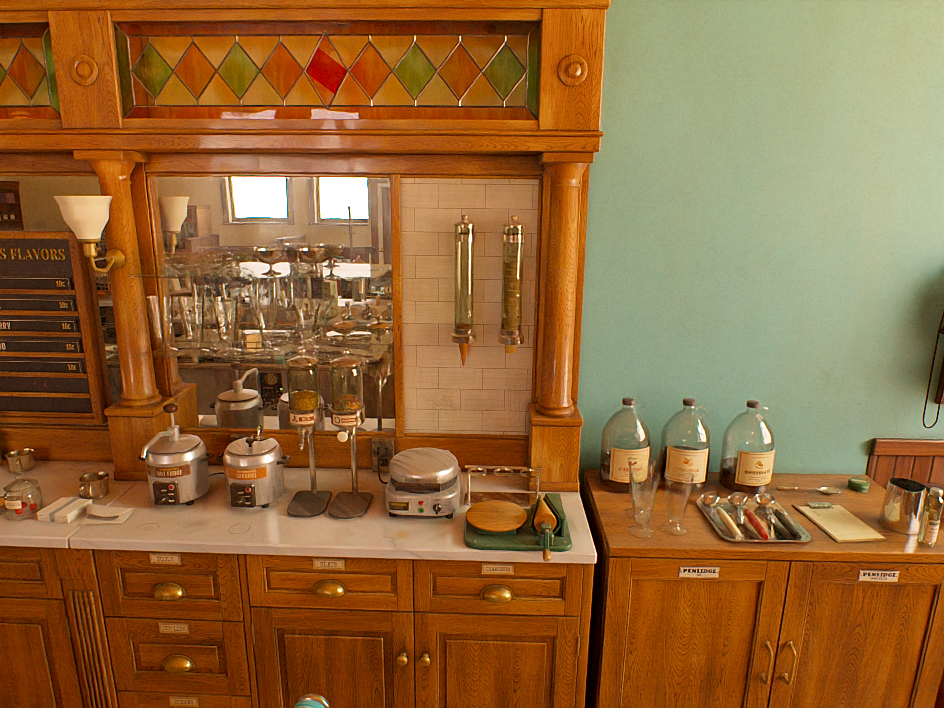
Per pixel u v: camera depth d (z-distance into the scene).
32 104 1.967
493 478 2.152
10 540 1.748
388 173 1.970
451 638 1.809
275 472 1.927
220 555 1.759
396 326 2.081
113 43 1.762
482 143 1.792
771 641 1.795
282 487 1.975
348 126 1.796
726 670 1.832
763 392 2.151
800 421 2.172
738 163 1.974
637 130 1.960
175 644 1.843
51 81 1.949
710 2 1.865
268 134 1.807
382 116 1.944
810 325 2.090
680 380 2.150
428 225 2.010
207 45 1.909
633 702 1.869
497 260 2.030
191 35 1.760
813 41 1.881
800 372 2.130
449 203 1.991
